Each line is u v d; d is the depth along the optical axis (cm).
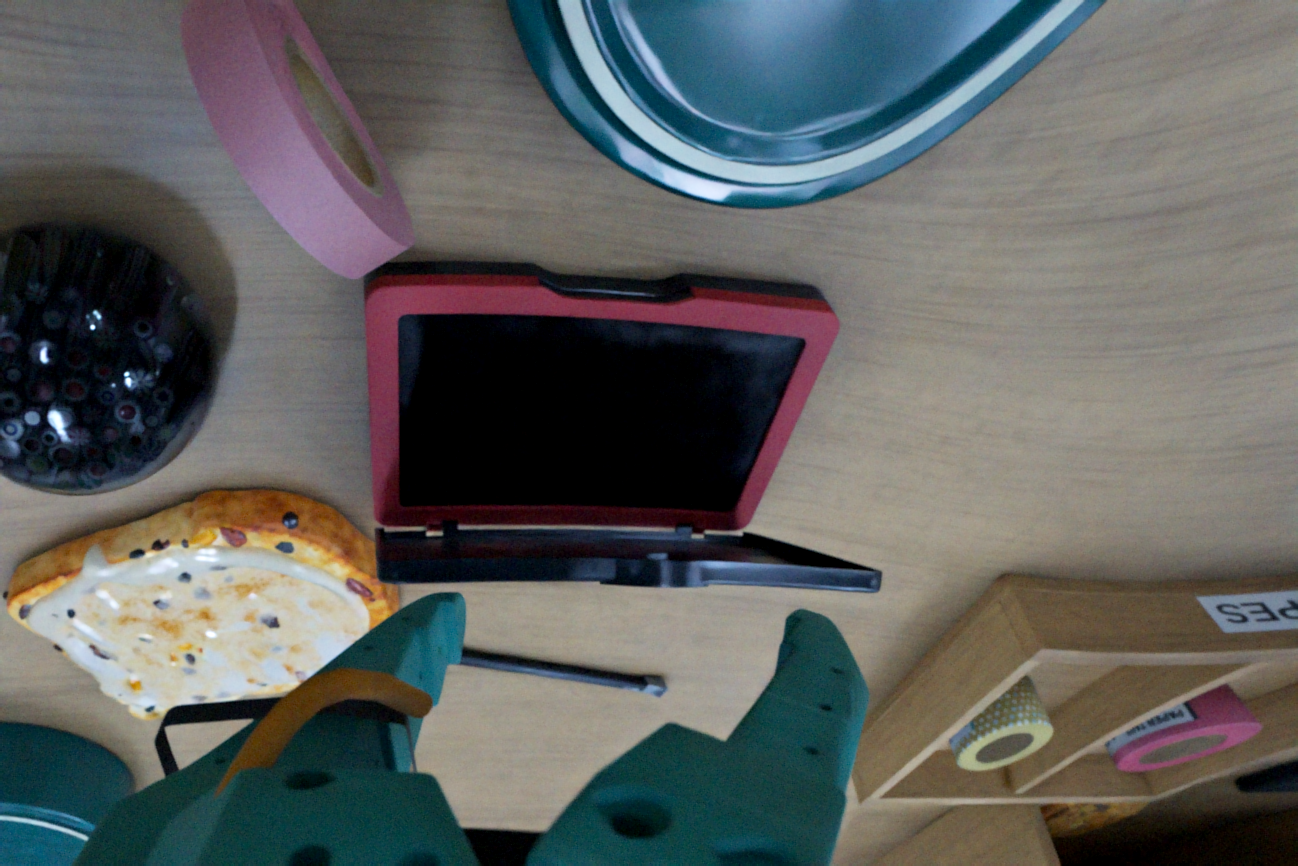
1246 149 15.2
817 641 9.7
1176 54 13.8
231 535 23.5
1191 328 18.1
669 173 11.2
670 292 16.7
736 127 10.4
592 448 21.2
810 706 8.6
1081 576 26.7
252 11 9.7
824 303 16.4
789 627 10.5
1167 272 16.8
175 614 27.0
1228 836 55.3
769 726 8.3
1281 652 25.7
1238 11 13.6
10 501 23.3
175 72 12.7
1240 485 22.9
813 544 26.2
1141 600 26.5
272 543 24.2
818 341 17.0
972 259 16.1
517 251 16.5
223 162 14.2
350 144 12.9
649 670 34.2
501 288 16.3
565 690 35.7
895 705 35.1
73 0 11.9
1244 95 14.5
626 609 30.2
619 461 21.6
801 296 16.5
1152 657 25.6
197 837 6.5
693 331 17.3
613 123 10.5
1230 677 27.6
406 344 18.0
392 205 13.2
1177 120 14.6
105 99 13.0
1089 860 63.1
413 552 20.8
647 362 18.2
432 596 12.2
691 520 23.7
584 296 16.7
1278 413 20.7
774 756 7.9
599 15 9.2
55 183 14.3
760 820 5.4
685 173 11.2
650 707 37.2
